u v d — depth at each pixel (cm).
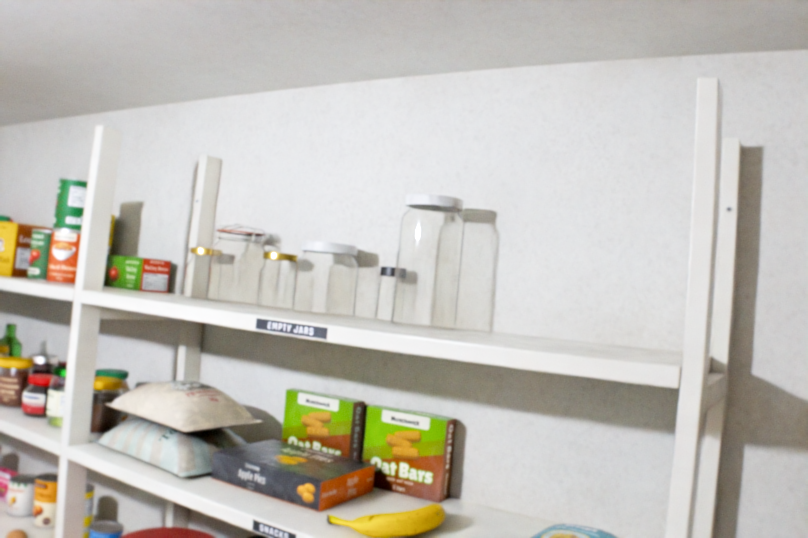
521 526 96.4
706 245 66.0
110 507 149.7
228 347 135.7
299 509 95.0
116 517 148.3
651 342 96.4
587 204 103.2
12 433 120.9
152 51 115.9
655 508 93.4
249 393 131.7
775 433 87.0
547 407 102.8
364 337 83.9
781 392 87.3
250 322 93.3
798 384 86.4
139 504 144.8
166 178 150.7
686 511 64.1
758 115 92.3
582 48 99.9
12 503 143.5
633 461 95.7
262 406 129.8
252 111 139.5
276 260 131.7
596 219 102.3
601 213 102.0
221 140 143.1
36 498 140.2
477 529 93.7
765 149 91.5
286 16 96.8
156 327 147.1
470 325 110.5
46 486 140.0
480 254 111.0
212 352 137.8
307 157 130.7
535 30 94.8
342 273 123.7
